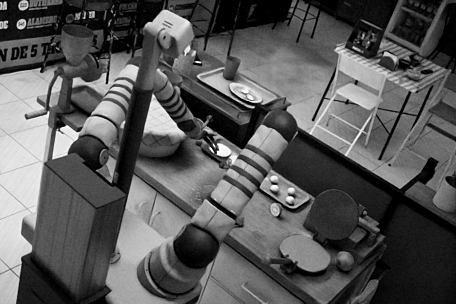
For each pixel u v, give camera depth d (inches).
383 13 314.95
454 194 94.85
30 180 142.34
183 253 62.57
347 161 103.60
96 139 71.75
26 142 154.66
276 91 226.39
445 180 95.73
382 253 100.87
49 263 63.40
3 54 175.67
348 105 234.50
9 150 149.82
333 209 92.23
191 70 128.25
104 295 64.30
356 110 232.58
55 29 180.16
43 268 64.45
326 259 90.67
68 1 170.67
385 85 265.18
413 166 205.63
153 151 102.10
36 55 185.65
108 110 74.21
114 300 63.86
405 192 98.61
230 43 235.83
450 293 99.07
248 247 89.99
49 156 116.84
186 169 102.99
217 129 118.88
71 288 61.93
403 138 222.84
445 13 301.88
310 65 259.89
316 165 108.22
